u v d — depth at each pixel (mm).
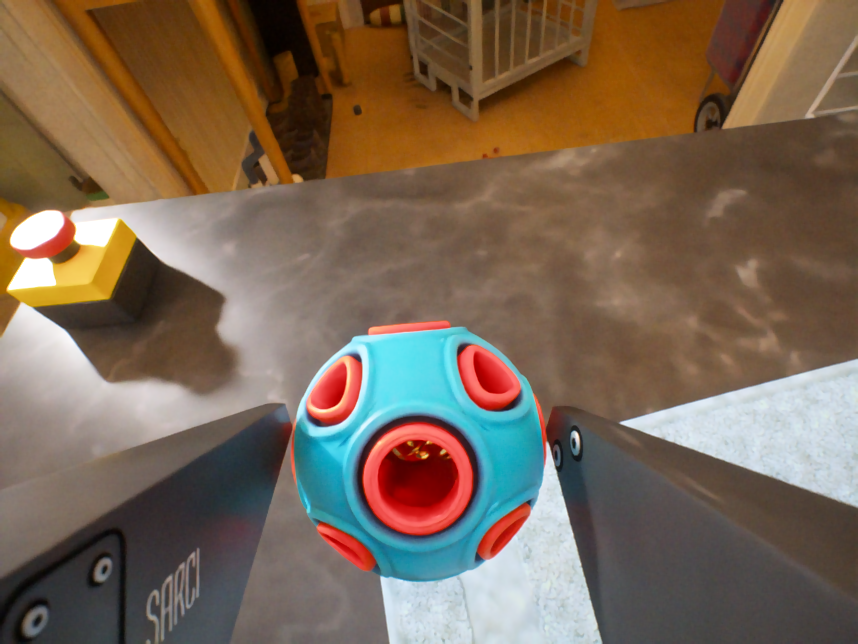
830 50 983
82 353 357
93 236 350
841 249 322
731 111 1197
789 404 264
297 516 268
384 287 355
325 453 108
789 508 56
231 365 333
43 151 1378
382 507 101
